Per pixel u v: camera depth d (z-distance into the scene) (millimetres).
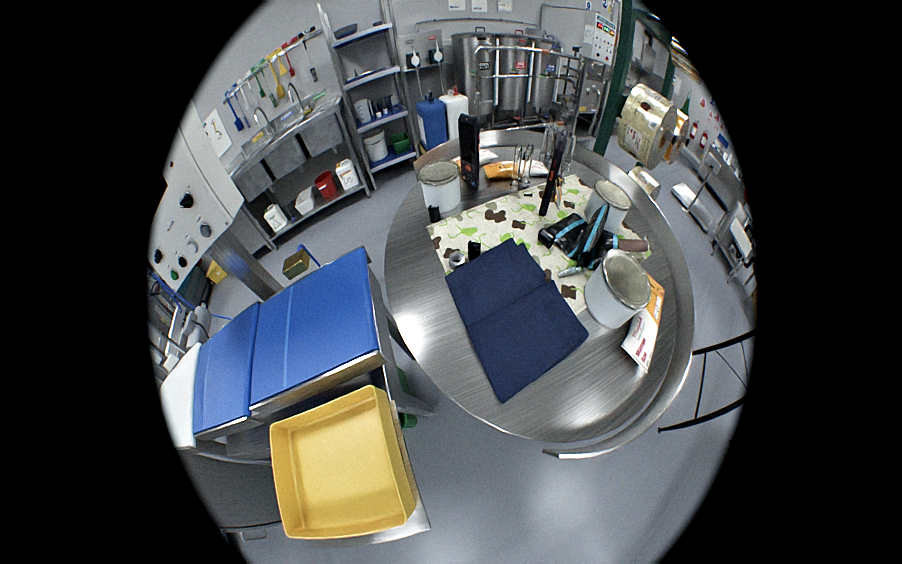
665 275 317
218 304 1553
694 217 1507
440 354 299
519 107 1899
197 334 353
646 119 356
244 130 1169
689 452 532
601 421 221
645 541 383
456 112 1592
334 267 369
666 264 330
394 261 402
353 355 275
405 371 1072
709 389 650
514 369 268
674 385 188
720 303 907
